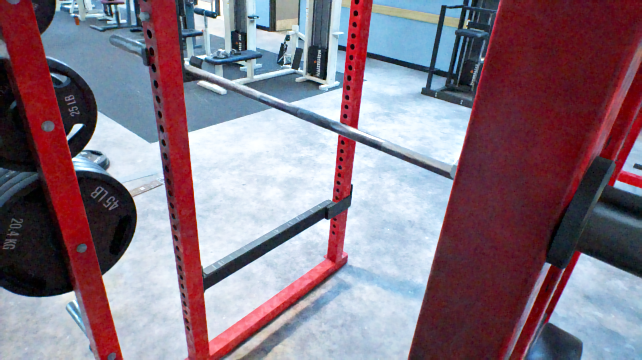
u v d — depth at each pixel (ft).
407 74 23.308
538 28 0.774
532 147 0.852
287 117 16.344
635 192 12.882
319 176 12.373
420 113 17.823
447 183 12.546
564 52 0.759
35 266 4.240
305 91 19.364
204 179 11.758
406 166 13.346
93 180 4.366
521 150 0.868
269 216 10.404
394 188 12.060
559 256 0.892
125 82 18.691
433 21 22.667
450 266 1.089
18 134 3.687
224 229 9.815
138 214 10.095
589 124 0.771
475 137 0.926
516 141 0.869
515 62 0.819
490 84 0.865
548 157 0.838
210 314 7.585
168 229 9.667
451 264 1.084
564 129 0.801
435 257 1.115
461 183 0.987
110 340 4.933
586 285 8.982
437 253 1.105
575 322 8.032
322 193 11.541
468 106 18.910
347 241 9.741
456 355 1.178
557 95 0.790
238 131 14.834
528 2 0.770
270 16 30.730
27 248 4.113
